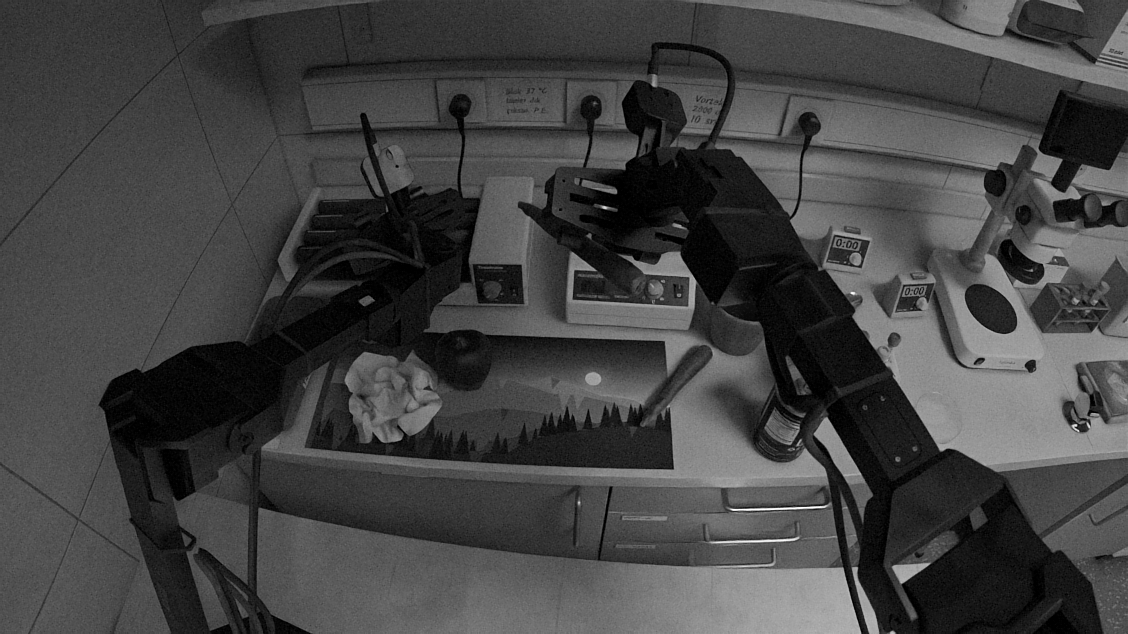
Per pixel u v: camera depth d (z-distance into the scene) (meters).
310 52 0.965
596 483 0.784
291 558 0.648
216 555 0.639
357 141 1.114
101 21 0.553
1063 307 0.871
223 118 0.892
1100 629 0.190
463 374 0.790
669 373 0.877
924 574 0.233
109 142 0.612
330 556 0.654
